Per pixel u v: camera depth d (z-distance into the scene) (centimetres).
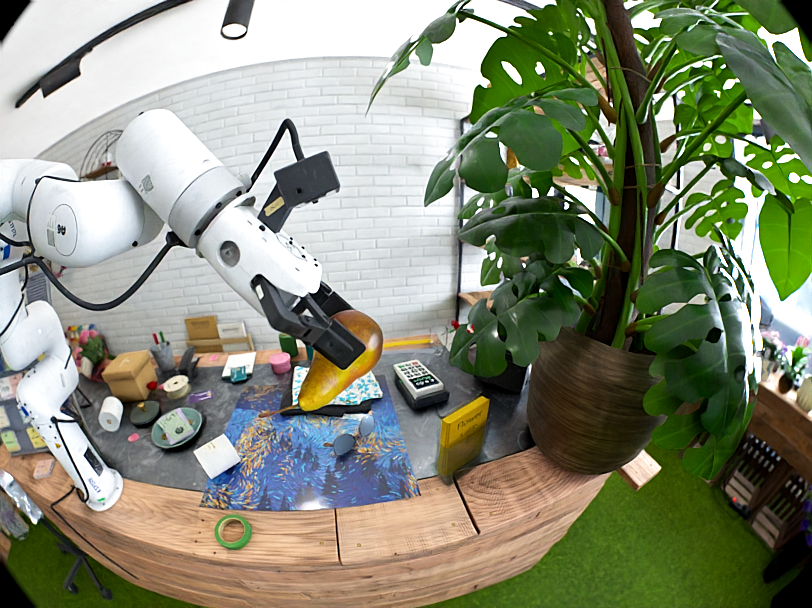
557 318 33.9
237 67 107.2
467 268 184.9
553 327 33.7
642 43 30.0
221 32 48.4
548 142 22.5
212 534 29.8
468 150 28.9
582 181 97.5
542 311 35.3
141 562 29.7
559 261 28.5
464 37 101.6
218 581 35.3
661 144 29.6
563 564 76.3
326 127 135.3
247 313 160.9
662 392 22.8
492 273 51.7
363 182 151.6
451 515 39.0
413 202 162.1
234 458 44.1
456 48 114.1
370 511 40.0
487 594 70.7
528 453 50.8
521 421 60.4
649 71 26.1
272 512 37.4
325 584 40.6
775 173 17.5
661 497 90.0
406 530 36.5
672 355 23.0
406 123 144.4
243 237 17.9
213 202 17.5
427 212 166.0
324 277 165.4
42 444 23.6
